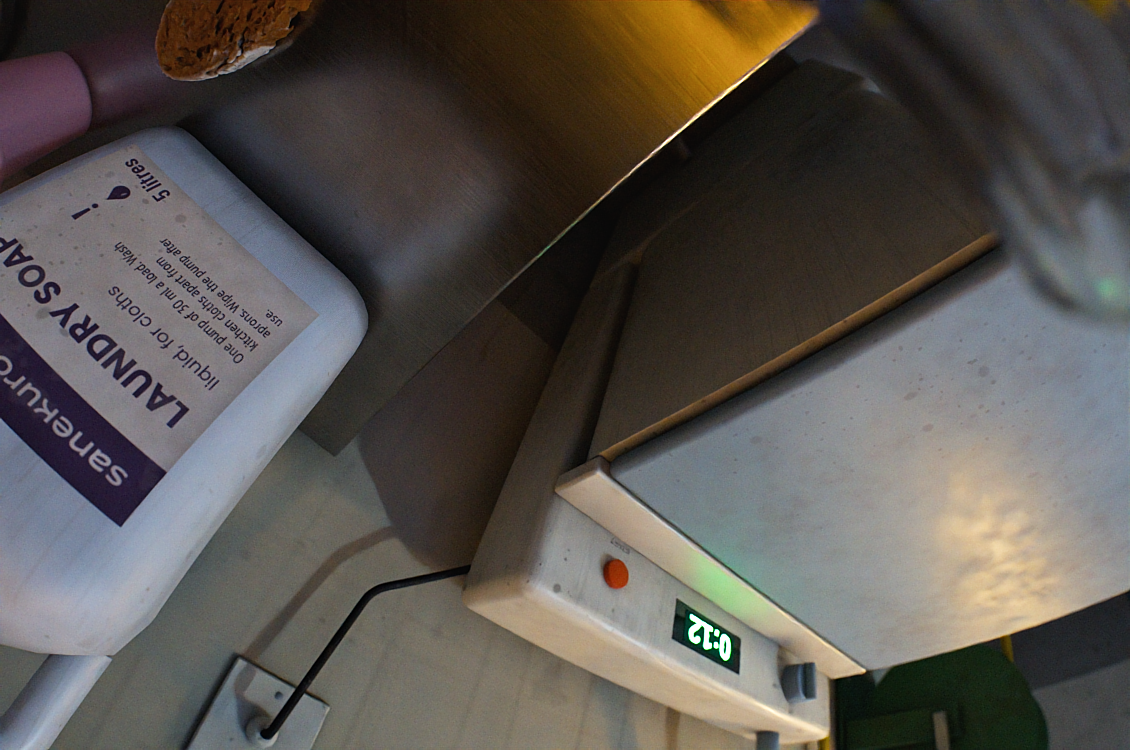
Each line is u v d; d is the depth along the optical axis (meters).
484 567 0.370
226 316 0.188
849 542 0.343
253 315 0.198
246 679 0.262
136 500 0.132
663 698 0.432
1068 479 0.259
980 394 0.238
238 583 0.297
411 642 0.367
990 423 0.248
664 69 0.164
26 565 0.097
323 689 0.299
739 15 0.146
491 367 0.599
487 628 0.423
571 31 0.162
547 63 0.171
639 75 0.168
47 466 0.113
